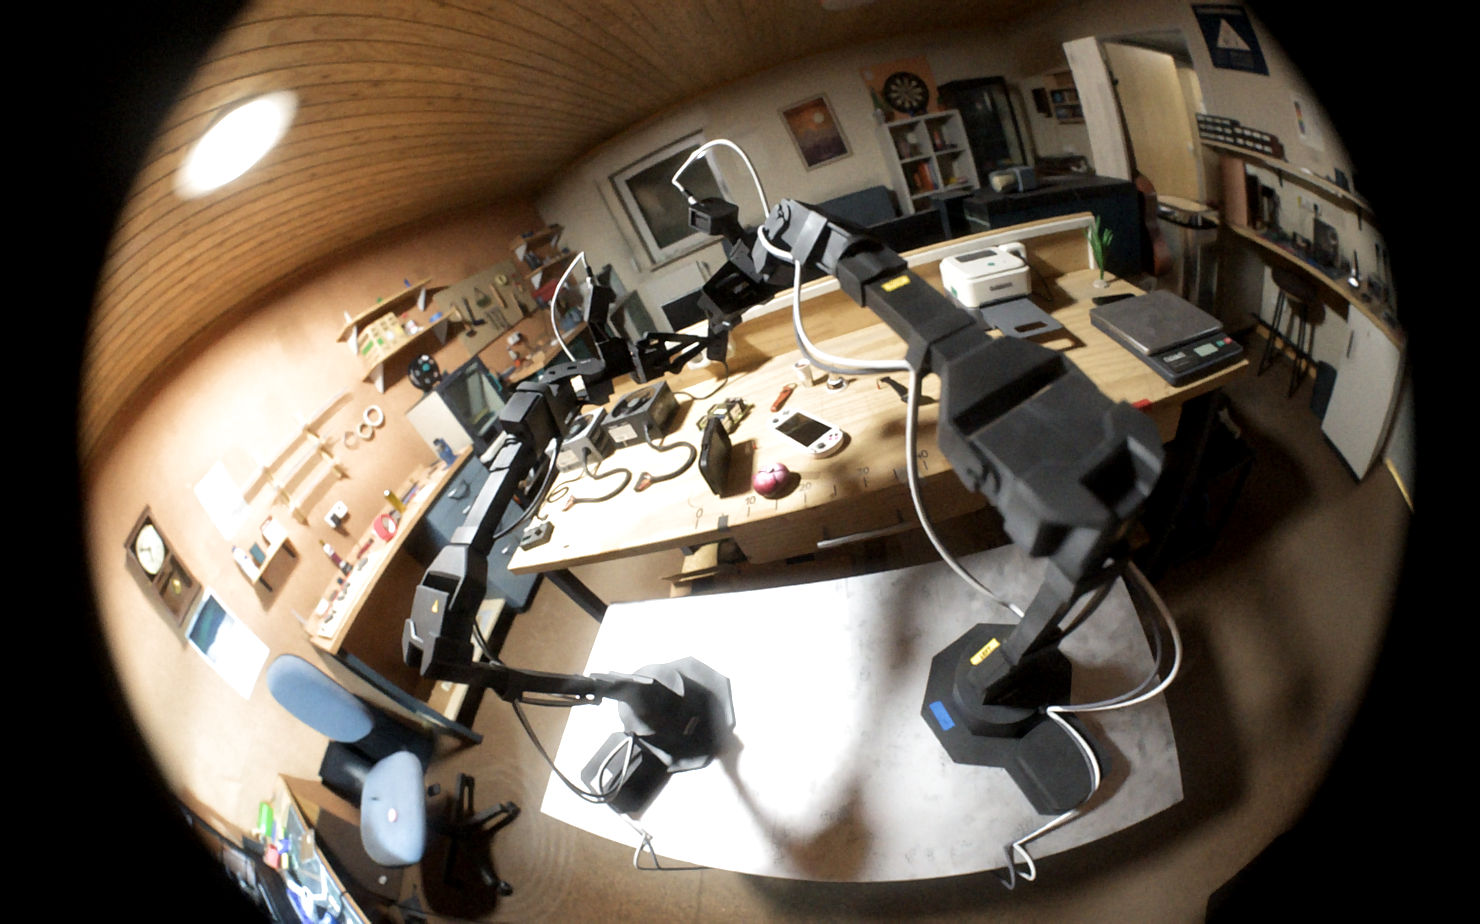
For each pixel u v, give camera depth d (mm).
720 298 424
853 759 427
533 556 804
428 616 280
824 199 3527
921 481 566
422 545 1683
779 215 351
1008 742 348
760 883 690
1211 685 481
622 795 445
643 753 487
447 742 1365
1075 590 172
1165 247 769
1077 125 2053
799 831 369
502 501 374
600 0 916
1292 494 550
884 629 563
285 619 931
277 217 713
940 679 458
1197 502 605
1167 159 1564
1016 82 2401
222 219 377
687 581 1313
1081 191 749
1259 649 406
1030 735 314
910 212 3196
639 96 2391
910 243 1036
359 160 937
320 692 673
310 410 1324
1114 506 144
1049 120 2385
